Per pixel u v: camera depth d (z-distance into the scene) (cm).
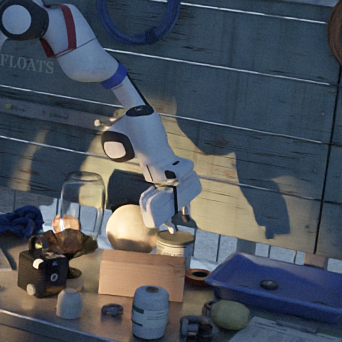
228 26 255.5
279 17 250.5
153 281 236.9
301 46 249.3
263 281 253.2
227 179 264.6
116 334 217.0
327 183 254.0
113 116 273.7
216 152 264.2
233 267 258.6
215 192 266.6
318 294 251.1
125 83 247.1
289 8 248.3
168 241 255.3
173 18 255.4
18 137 286.9
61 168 283.4
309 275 256.0
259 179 261.1
